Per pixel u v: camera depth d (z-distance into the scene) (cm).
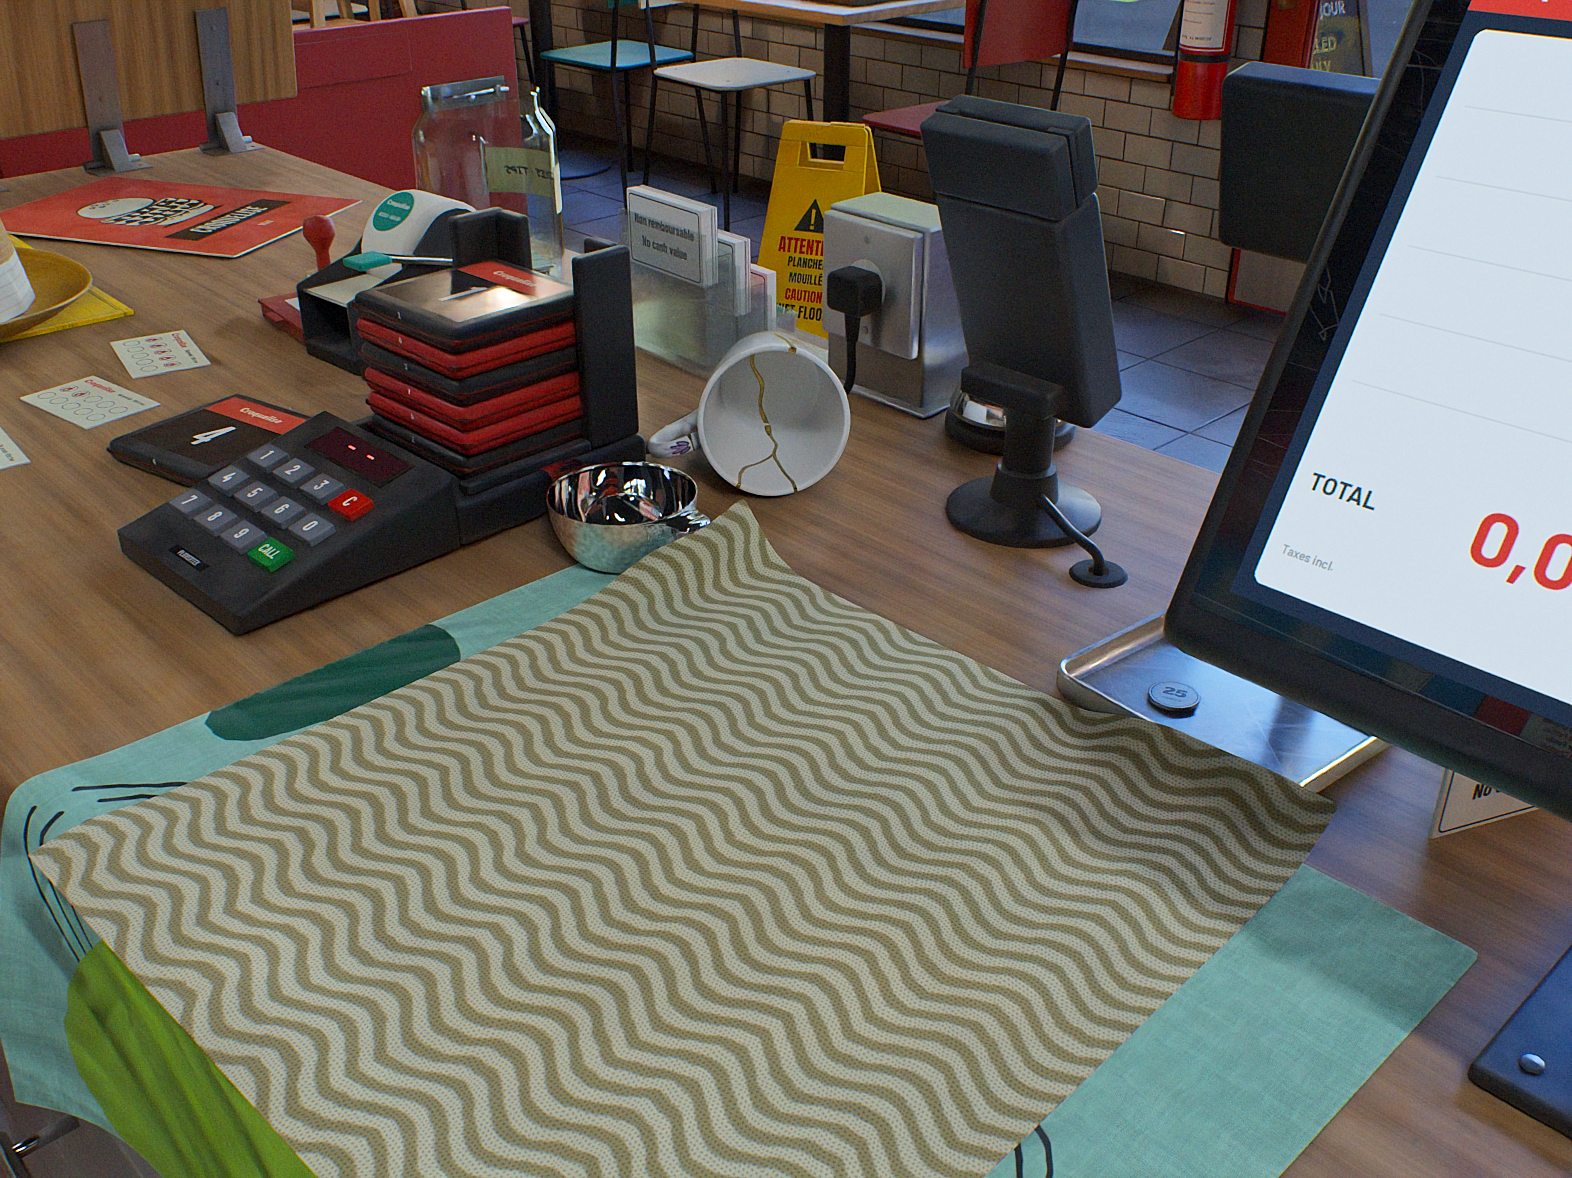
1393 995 53.2
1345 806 63.0
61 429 98.5
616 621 76.0
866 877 58.6
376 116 295.6
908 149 472.4
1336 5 464.2
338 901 57.3
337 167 293.6
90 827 60.7
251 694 70.5
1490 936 56.0
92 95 157.7
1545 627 38.4
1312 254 43.9
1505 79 40.7
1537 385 39.3
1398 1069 50.3
